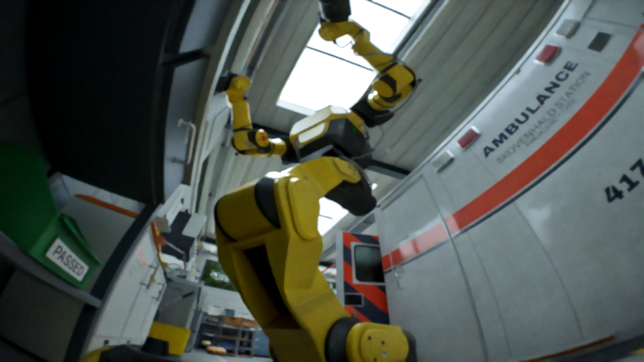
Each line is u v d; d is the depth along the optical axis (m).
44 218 0.184
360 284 1.953
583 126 0.908
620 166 0.670
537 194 1.080
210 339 4.567
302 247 0.363
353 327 0.334
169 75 0.352
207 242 5.823
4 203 0.159
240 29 2.015
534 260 0.925
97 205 0.681
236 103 0.852
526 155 1.236
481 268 1.194
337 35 0.629
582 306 0.562
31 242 0.155
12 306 0.258
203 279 9.913
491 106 1.646
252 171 4.119
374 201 0.859
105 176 0.526
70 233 0.228
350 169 0.736
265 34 2.496
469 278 1.229
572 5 0.913
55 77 0.315
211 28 0.373
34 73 0.297
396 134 3.481
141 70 0.329
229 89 0.839
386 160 3.853
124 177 0.525
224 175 4.215
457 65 2.661
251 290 0.378
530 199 1.110
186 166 0.709
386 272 1.975
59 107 0.368
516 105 1.412
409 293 1.598
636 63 0.563
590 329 0.450
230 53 2.201
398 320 1.521
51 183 0.509
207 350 2.817
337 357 0.279
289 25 2.405
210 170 3.838
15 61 0.252
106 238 0.612
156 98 0.386
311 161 0.618
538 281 0.841
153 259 0.881
